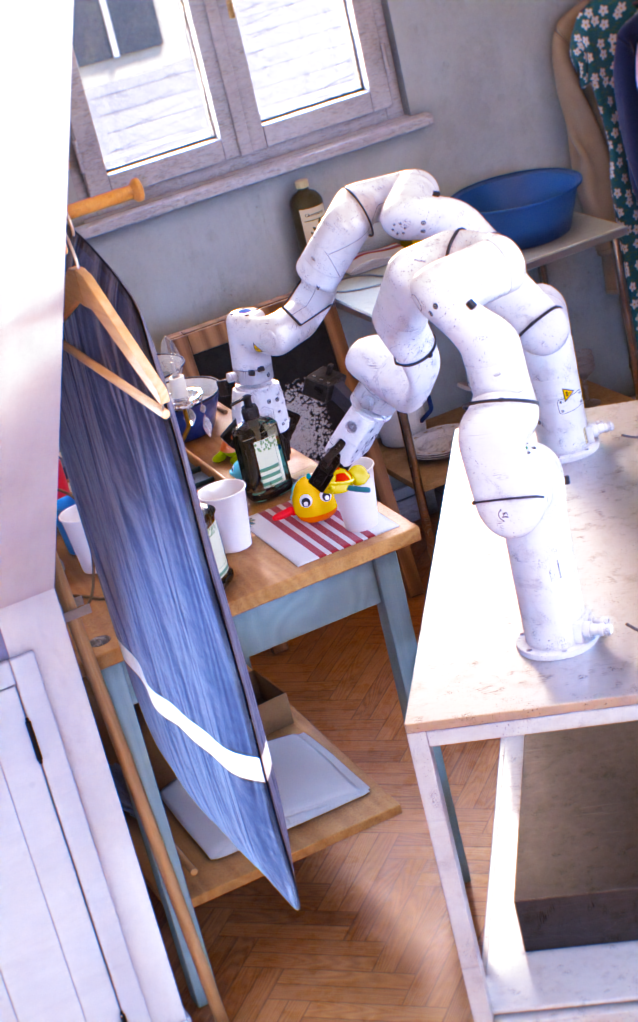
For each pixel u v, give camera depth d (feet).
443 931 11.903
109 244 15.653
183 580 8.599
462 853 12.227
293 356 15.572
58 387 8.330
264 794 8.905
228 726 8.834
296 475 12.261
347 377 15.730
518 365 9.035
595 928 10.223
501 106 16.743
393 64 16.353
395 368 10.081
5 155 6.716
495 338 8.945
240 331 11.971
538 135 16.968
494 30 16.516
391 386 10.082
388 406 10.476
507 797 11.742
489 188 16.472
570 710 9.131
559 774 11.219
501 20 16.516
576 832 10.654
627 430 11.899
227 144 15.867
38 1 6.098
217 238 16.017
